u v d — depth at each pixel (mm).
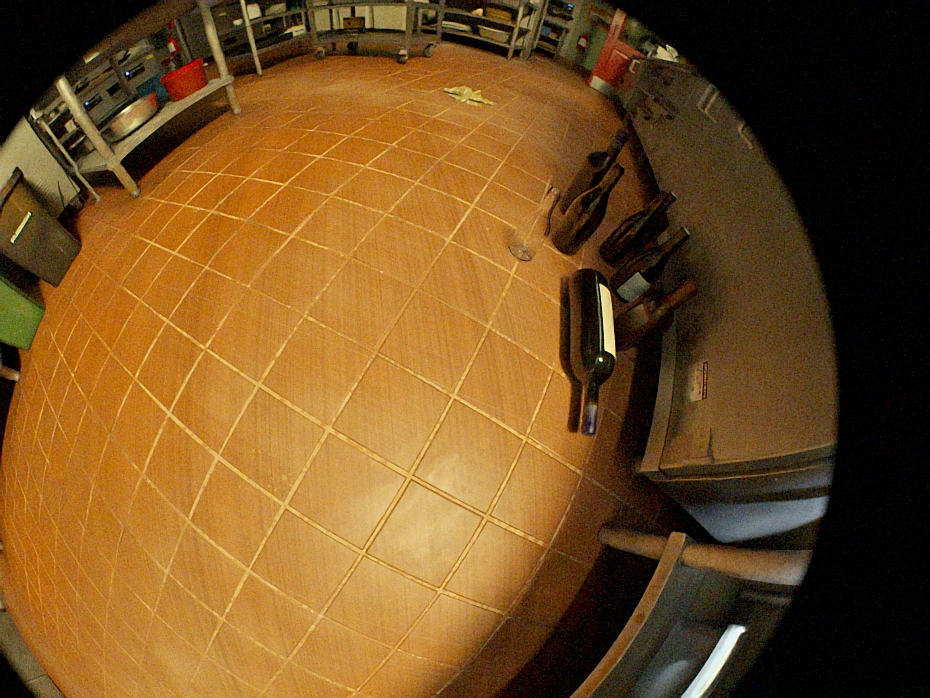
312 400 516
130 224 637
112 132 391
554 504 478
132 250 607
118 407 510
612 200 663
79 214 713
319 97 780
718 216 206
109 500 466
